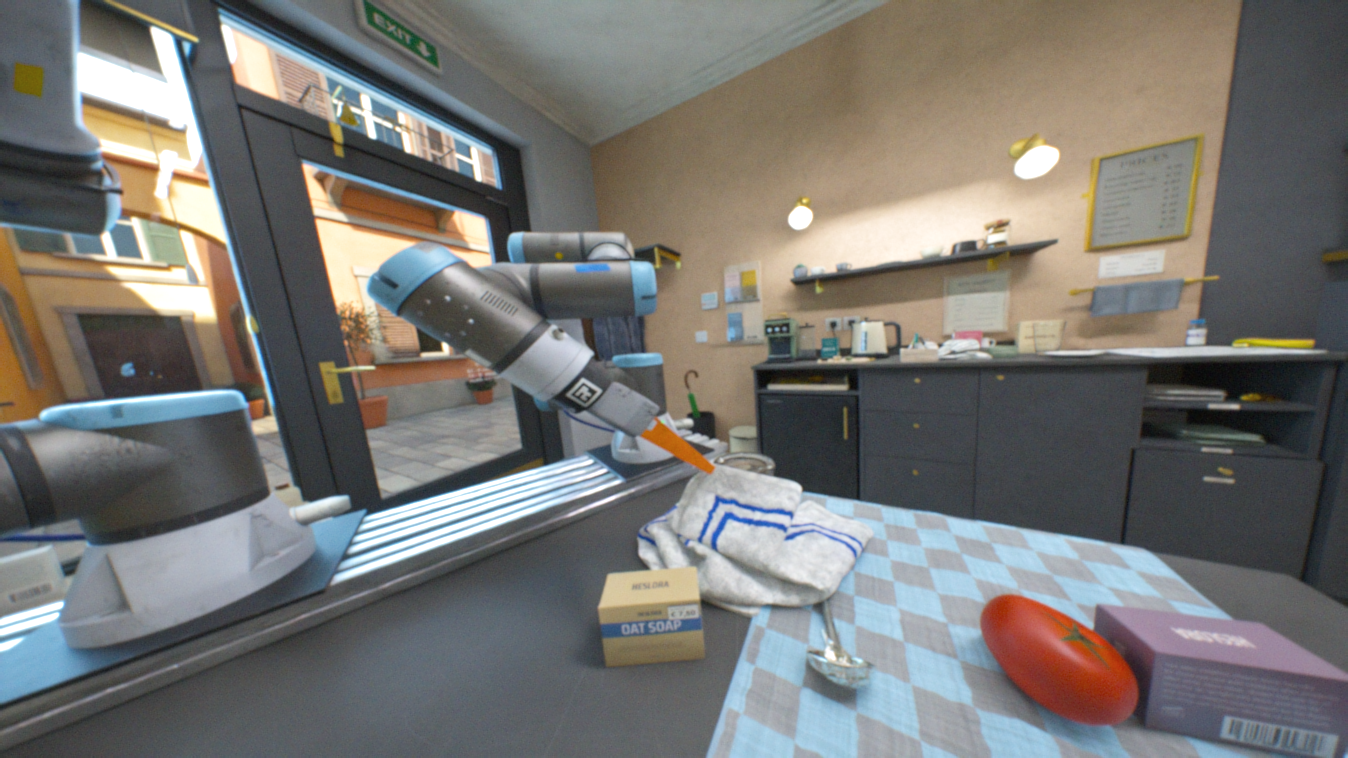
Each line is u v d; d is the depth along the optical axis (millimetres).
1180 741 171
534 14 1516
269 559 293
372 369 1375
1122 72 1213
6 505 202
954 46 1416
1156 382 1285
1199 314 1214
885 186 1614
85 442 227
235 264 1063
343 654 256
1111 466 1073
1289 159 1069
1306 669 158
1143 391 1035
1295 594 254
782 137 1801
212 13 1064
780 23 1640
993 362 1157
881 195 1628
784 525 301
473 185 1797
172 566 251
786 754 177
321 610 287
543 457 2204
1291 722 160
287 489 1084
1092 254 1323
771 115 1809
